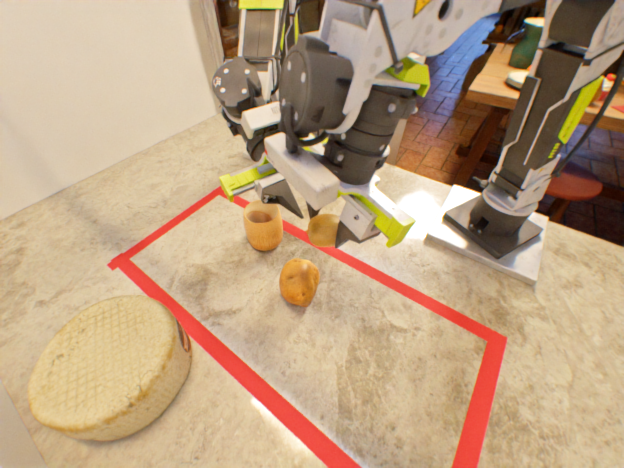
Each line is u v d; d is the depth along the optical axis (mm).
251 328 462
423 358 426
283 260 557
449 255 560
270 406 385
